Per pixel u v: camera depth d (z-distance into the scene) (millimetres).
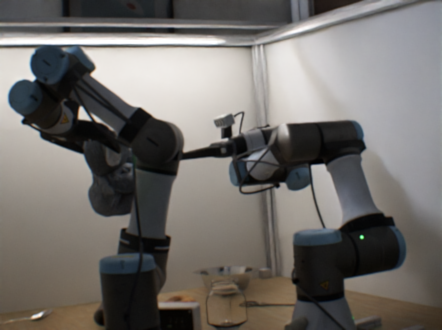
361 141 1471
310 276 1293
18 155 1817
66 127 1347
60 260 1848
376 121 1753
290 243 2098
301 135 1416
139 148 1154
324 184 1946
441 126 1562
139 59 2012
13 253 1786
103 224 1918
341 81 1869
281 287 1973
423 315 1522
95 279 1891
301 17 2474
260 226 2161
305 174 1633
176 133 1187
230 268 2016
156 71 2035
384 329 1440
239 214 2129
